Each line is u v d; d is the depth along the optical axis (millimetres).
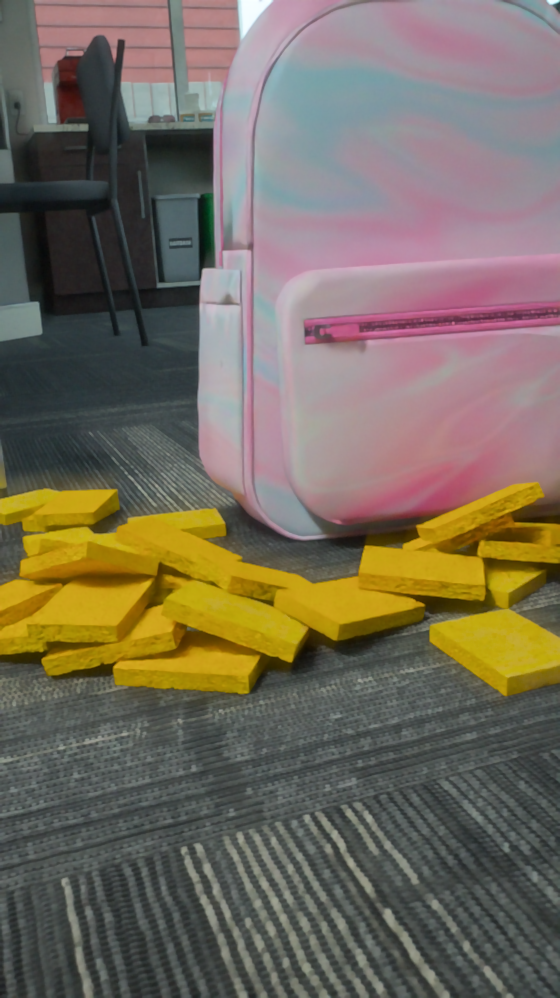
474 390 707
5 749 464
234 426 742
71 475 1060
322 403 695
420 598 626
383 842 373
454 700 484
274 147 683
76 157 4306
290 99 676
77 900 350
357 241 710
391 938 321
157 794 416
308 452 702
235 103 695
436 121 692
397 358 695
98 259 2963
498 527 641
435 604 614
